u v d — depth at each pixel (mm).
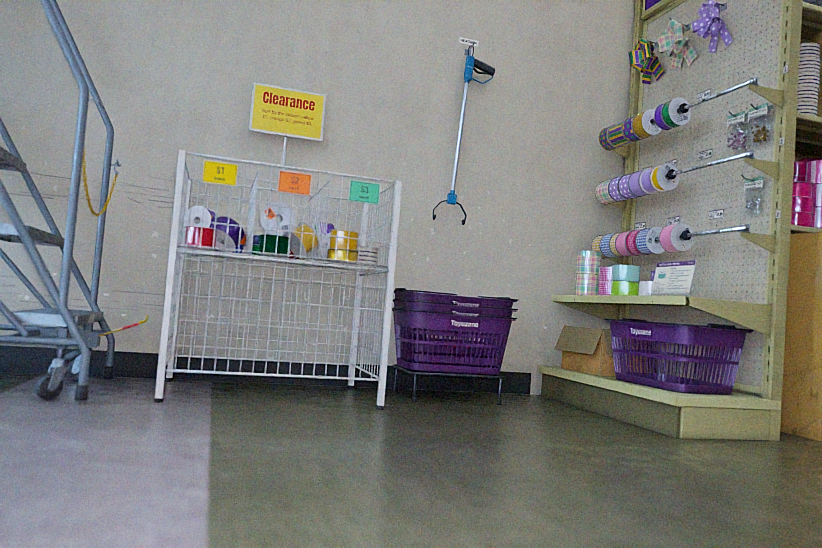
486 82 2960
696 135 2724
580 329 2807
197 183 2576
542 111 3042
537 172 3027
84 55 2464
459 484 1327
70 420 1641
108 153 2375
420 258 2847
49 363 2404
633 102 3125
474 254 2924
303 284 2649
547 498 1275
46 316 1880
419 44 2867
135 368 2492
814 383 2329
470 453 1629
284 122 2627
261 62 2661
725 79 2592
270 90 2613
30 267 2395
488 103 2960
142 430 1592
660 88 2981
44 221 2412
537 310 3012
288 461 1403
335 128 2747
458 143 2859
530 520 1128
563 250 3060
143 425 1651
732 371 2307
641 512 1231
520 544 1005
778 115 2291
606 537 1070
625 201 3115
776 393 2221
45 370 2400
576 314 3073
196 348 2562
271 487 1201
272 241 2151
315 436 1684
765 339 2257
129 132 2506
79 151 1894
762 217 2353
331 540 958
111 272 2476
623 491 1376
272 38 2676
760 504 1359
